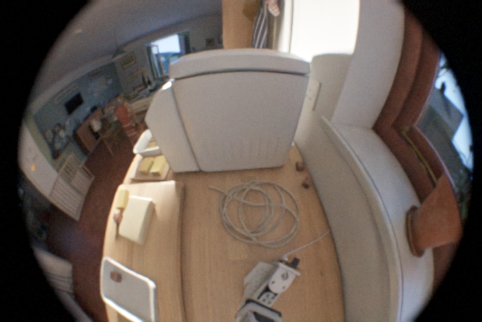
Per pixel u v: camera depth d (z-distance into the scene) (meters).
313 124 0.327
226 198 0.316
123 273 0.143
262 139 0.287
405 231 0.080
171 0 0.582
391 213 0.108
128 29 0.834
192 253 0.233
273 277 0.152
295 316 0.134
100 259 0.621
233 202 0.316
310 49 0.236
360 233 0.163
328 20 0.121
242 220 0.287
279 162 0.357
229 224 0.275
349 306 0.108
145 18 0.792
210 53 0.153
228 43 0.883
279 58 0.157
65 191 0.632
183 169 0.348
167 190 0.299
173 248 0.211
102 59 1.314
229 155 0.318
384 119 0.206
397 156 0.178
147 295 0.128
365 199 0.164
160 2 0.515
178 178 0.360
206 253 0.236
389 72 0.118
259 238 0.260
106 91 2.064
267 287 0.148
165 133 0.248
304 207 0.303
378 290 0.067
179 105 0.208
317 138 0.318
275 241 0.249
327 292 0.159
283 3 0.272
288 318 0.133
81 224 0.788
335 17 0.098
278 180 0.357
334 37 0.139
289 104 0.223
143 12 0.562
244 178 0.362
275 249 0.242
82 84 1.007
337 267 0.195
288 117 0.246
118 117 1.170
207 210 0.301
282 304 0.159
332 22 0.115
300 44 0.270
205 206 0.308
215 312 0.148
